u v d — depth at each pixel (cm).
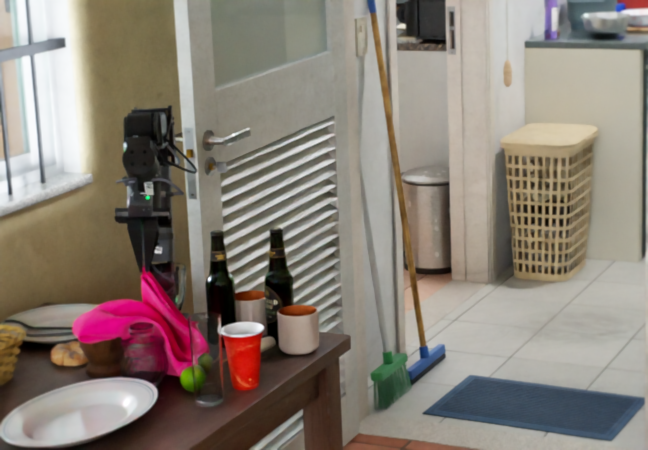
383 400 482.6
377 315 519.3
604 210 638.4
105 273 370.5
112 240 372.2
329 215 434.4
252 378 284.2
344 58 436.8
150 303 292.8
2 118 334.2
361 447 454.9
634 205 632.4
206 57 362.3
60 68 354.6
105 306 290.8
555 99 636.6
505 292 603.6
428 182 623.0
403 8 659.0
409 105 650.1
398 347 535.9
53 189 344.3
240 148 381.0
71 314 331.5
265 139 393.5
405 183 630.2
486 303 590.3
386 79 499.3
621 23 627.4
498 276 626.1
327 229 433.6
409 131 652.9
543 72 636.1
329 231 439.5
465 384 502.4
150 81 382.8
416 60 644.1
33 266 344.6
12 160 349.7
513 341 544.5
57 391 279.7
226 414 272.8
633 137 626.1
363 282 470.2
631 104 623.3
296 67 408.0
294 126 409.0
